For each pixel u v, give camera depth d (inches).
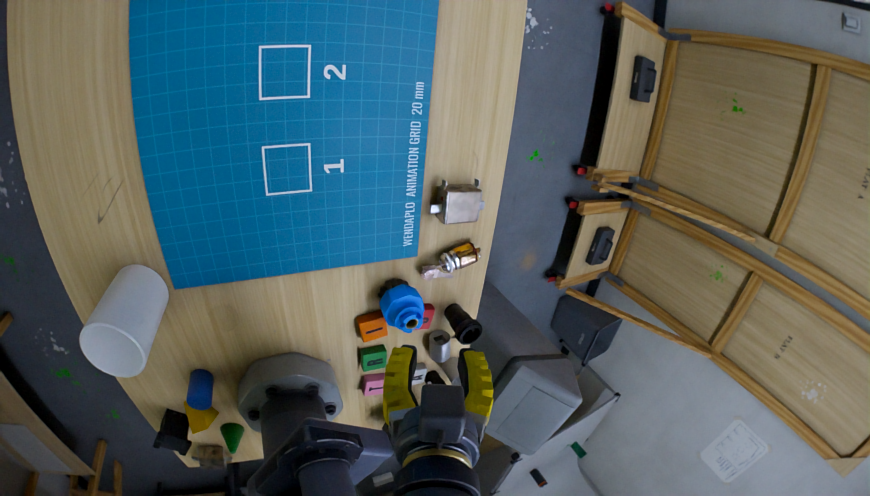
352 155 13.04
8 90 16.10
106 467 47.11
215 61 8.98
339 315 17.23
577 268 70.27
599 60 52.86
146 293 10.38
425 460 5.58
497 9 12.61
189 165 10.26
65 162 7.75
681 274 58.55
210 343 14.54
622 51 46.78
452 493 4.85
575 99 55.06
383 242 15.68
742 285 45.14
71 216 8.70
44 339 30.96
